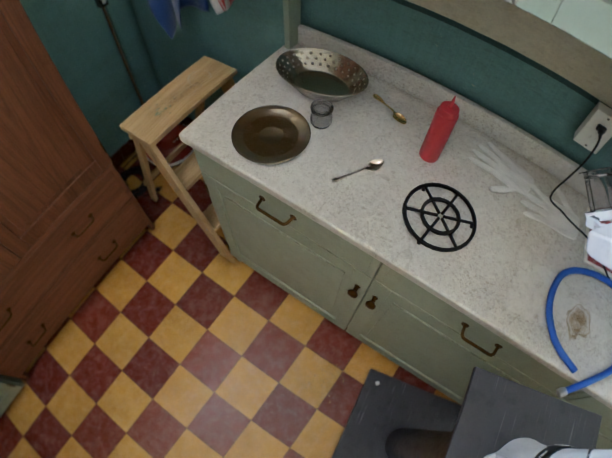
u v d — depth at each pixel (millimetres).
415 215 842
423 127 964
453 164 911
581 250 808
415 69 972
